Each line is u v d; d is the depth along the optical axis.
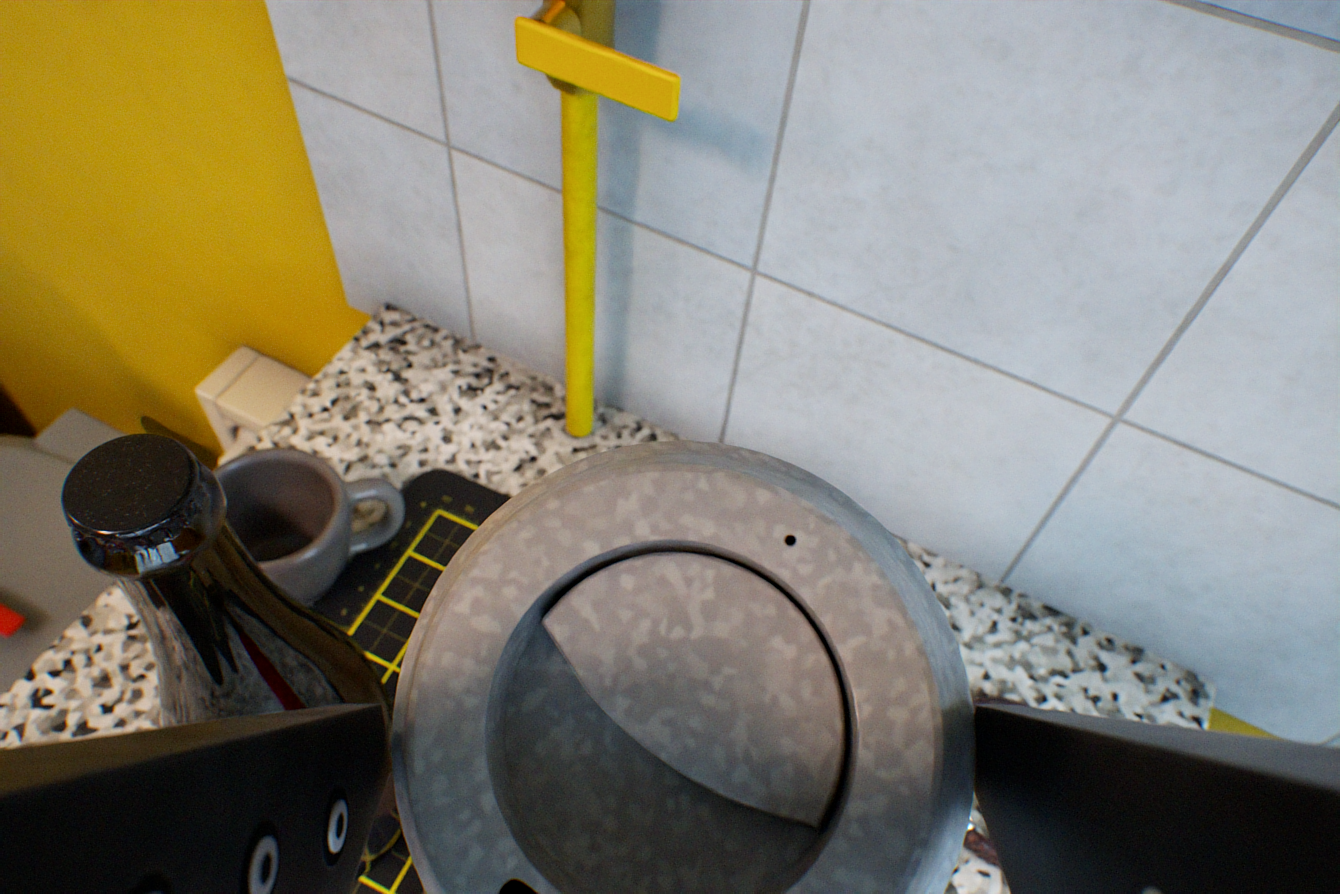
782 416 0.479
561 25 0.321
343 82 0.457
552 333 0.519
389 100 0.451
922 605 0.132
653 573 0.126
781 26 0.335
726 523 0.123
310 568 0.420
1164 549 0.424
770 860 0.123
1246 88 0.283
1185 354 0.353
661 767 0.126
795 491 0.126
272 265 0.619
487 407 0.534
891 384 0.429
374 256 0.545
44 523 0.771
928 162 0.345
